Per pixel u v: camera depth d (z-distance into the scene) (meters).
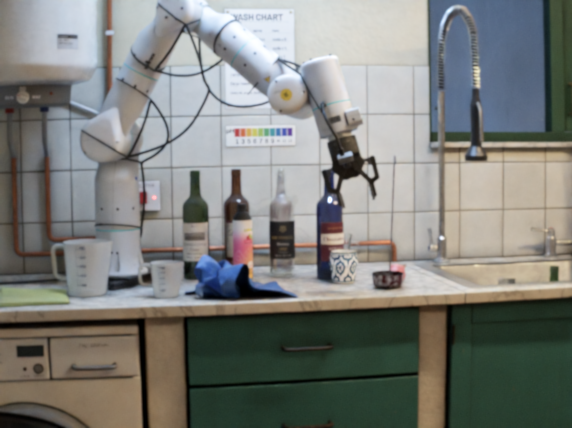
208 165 3.189
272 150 3.220
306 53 3.215
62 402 2.575
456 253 3.361
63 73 2.725
